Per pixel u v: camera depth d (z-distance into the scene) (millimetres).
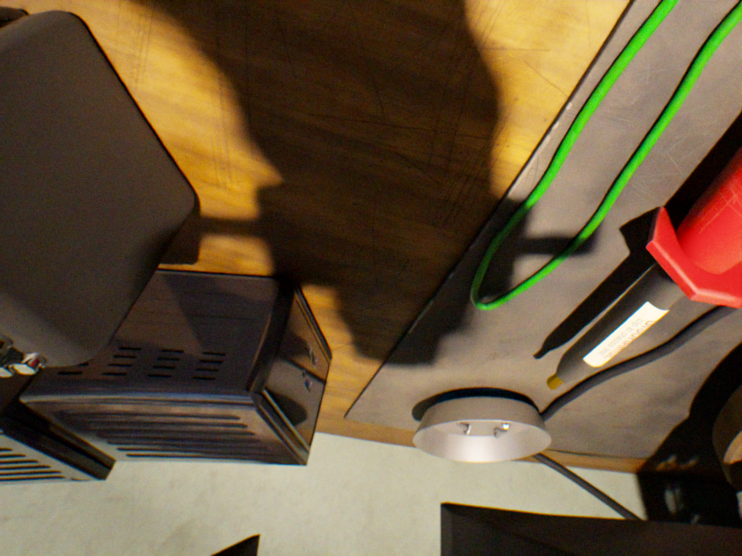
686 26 148
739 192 153
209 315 216
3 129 122
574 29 154
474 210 205
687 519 448
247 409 186
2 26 136
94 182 148
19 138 126
